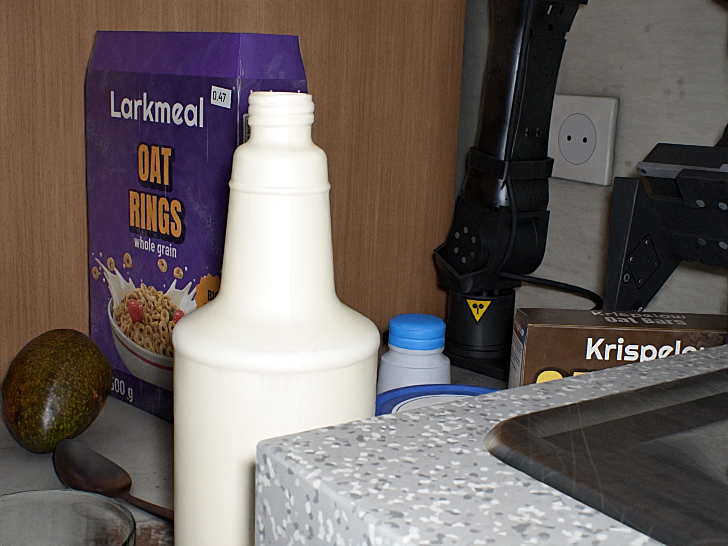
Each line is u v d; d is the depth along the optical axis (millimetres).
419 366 656
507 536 233
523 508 248
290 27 959
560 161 1001
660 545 232
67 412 687
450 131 1096
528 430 291
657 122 909
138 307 771
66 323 891
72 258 883
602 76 958
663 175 606
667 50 893
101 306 809
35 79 834
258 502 288
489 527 237
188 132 699
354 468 269
